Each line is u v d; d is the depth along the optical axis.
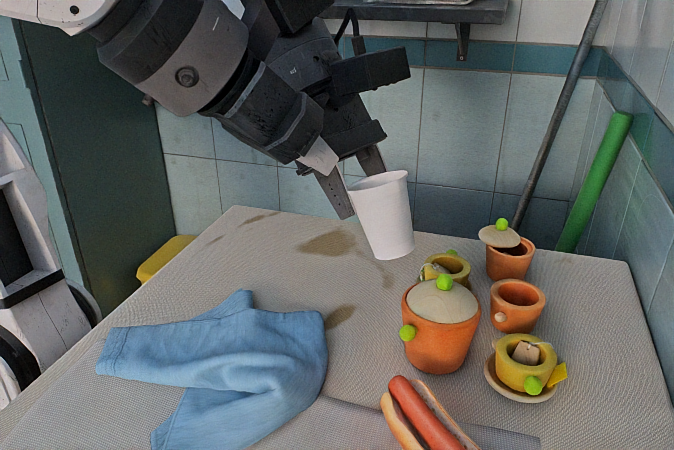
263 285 0.625
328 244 0.711
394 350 0.521
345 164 1.425
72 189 1.273
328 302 0.594
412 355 0.489
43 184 1.236
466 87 1.230
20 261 0.784
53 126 1.189
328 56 0.533
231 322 0.546
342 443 0.421
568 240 0.874
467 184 1.339
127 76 0.353
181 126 1.542
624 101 0.835
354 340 0.535
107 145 1.367
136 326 0.555
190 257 0.684
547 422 0.438
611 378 0.482
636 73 0.781
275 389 0.422
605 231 0.841
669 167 0.575
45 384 0.482
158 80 0.351
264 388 0.437
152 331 0.545
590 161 1.061
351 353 0.518
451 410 0.452
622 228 0.738
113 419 0.444
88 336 0.543
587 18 1.085
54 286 0.780
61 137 1.216
